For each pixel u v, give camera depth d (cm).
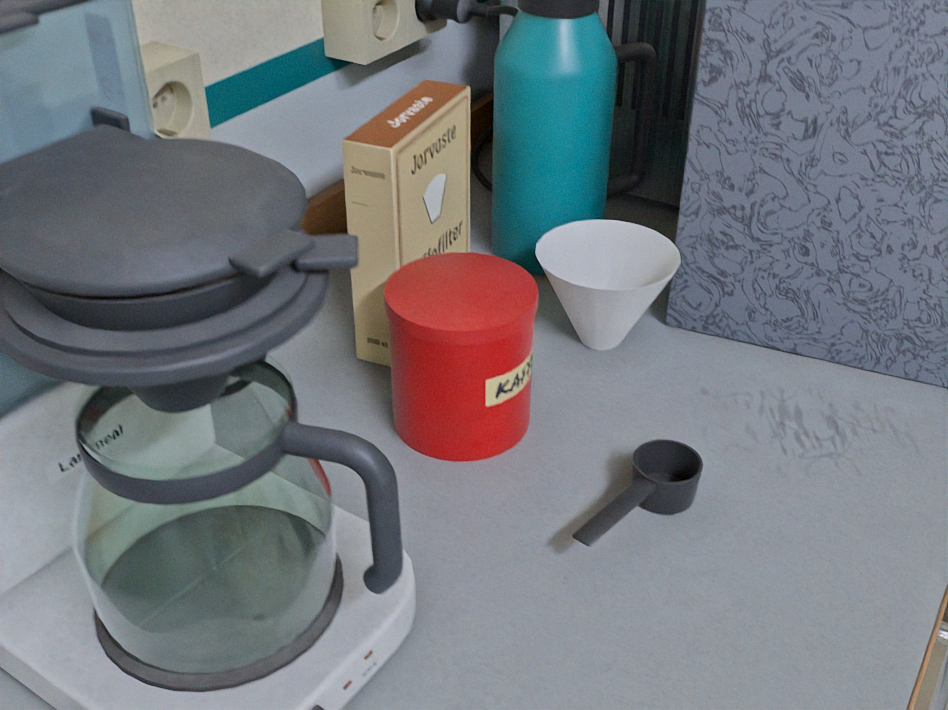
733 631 61.1
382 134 74.1
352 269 79.0
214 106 83.3
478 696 57.2
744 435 76.1
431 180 79.4
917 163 73.0
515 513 69.1
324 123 95.9
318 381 81.2
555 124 86.5
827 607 62.6
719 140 77.8
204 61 81.0
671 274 79.2
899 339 80.4
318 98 94.1
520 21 85.5
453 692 57.4
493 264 74.0
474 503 69.9
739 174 78.6
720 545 66.9
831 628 61.3
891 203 75.2
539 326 87.9
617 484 71.6
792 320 83.1
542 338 86.4
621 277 86.7
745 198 79.4
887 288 78.6
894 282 78.2
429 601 62.8
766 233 80.2
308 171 96.1
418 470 72.6
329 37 91.9
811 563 65.6
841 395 80.2
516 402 72.8
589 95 85.7
